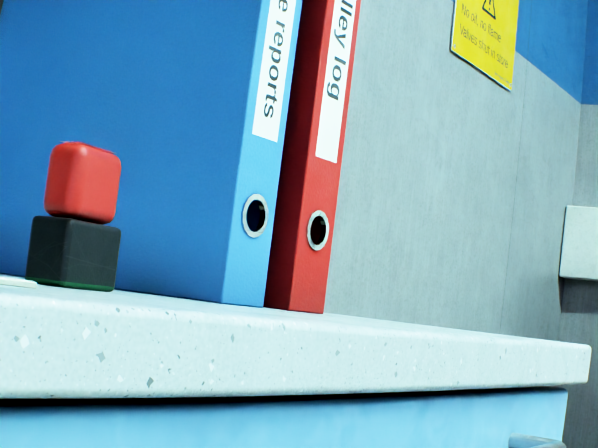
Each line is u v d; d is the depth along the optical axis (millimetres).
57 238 478
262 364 375
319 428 433
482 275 1716
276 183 655
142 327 316
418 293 1512
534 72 1857
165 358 327
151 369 322
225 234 620
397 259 1445
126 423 328
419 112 1464
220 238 622
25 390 276
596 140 2090
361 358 439
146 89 666
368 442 473
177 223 641
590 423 2047
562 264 2058
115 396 310
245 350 365
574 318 2086
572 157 2086
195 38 647
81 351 294
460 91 1580
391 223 1420
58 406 305
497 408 611
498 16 1678
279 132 652
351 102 1299
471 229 1660
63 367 288
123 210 666
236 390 363
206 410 366
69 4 716
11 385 271
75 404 315
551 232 2006
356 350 434
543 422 690
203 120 637
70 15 714
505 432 627
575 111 2084
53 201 484
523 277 1889
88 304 297
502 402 617
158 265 646
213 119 633
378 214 1386
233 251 622
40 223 483
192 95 644
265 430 398
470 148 1630
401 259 1455
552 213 2002
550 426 705
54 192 485
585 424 2052
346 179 1305
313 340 404
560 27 1971
